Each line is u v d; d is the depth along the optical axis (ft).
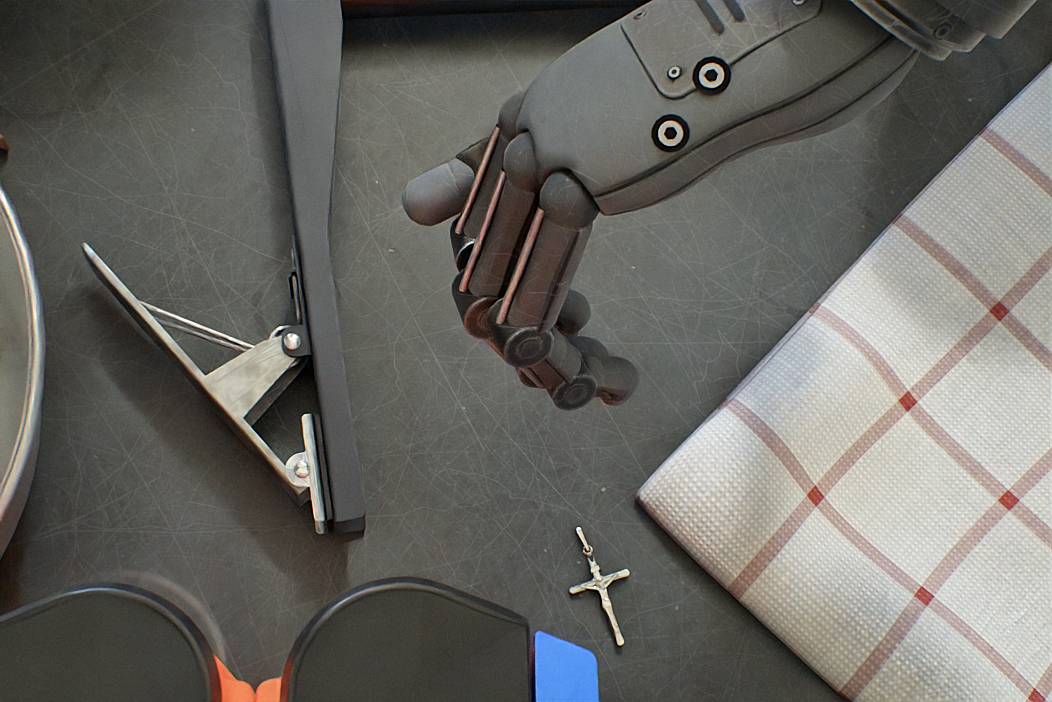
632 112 1.231
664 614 1.709
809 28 1.204
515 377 1.764
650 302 1.797
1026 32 1.915
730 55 1.212
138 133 1.807
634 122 1.229
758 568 1.685
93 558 1.683
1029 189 1.842
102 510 1.696
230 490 1.711
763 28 1.210
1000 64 1.902
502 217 1.320
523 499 1.730
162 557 1.688
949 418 1.765
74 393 1.726
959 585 1.711
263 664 1.667
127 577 1.680
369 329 1.767
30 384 1.409
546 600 1.704
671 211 1.826
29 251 1.442
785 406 1.728
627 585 1.714
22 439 1.395
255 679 1.663
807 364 1.748
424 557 1.707
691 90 1.218
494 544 1.715
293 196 1.721
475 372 1.762
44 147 1.795
